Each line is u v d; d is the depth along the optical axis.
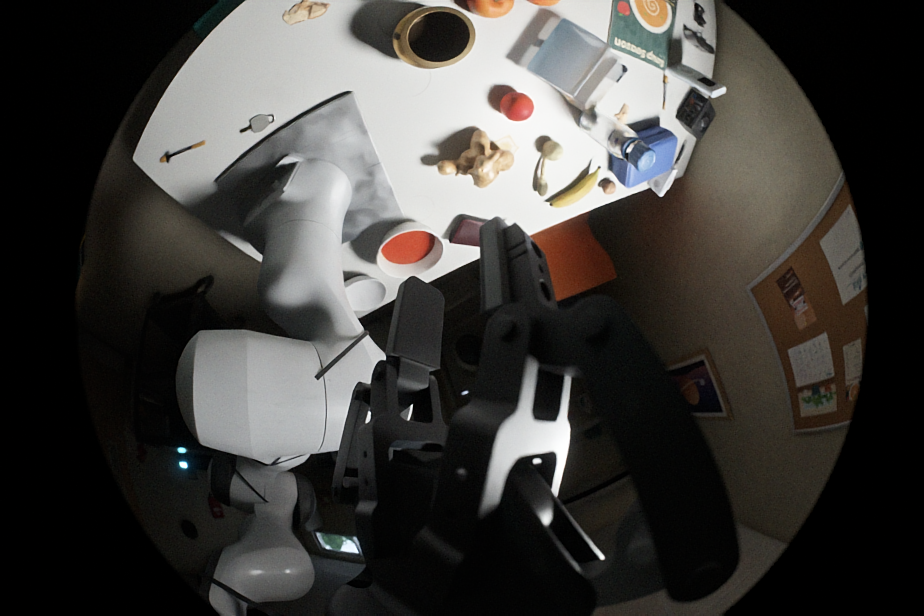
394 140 0.324
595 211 1.468
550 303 0.062
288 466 0.196
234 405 0.098
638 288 1.358
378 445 0.060
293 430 0.133
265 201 0.253
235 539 0.926
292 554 0.124
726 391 0.702
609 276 1.059
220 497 0.145
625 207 1.123
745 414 0.548
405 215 0.472
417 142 0.342
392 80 0.232
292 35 0.100
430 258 0.558
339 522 1.985
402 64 0.214
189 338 0.688
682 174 0.597
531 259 0.064
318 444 0.154
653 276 1.144
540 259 0.071
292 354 0.156
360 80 0.214
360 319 2.053
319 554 1.783
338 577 1.259
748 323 0.520
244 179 0.234
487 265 0.067
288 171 0.264
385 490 0.052
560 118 0.364
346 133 0.268
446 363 2.629
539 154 0.437
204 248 0.774
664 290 1.084
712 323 0.757
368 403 0.087
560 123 0.375
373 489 0.051
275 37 0.086
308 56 0.143
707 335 0.811
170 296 0.773
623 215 1.180
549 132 0.391
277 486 0.240
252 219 0.247
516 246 0.068
